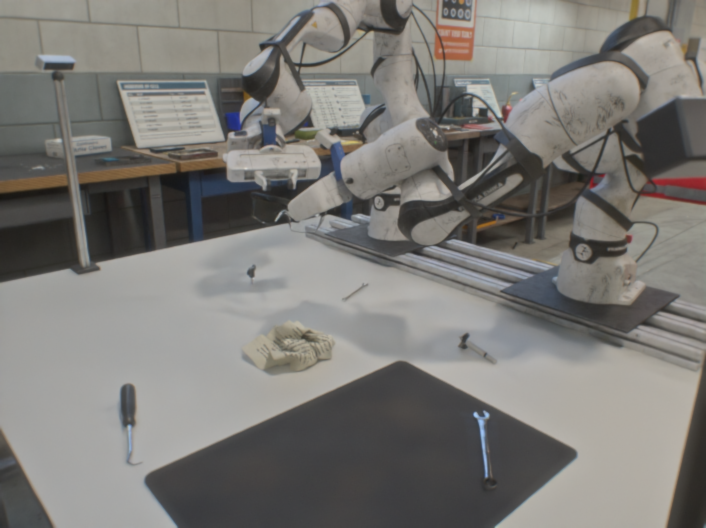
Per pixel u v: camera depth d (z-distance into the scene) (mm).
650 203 5686
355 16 1363
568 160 1173
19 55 2253
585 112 836
